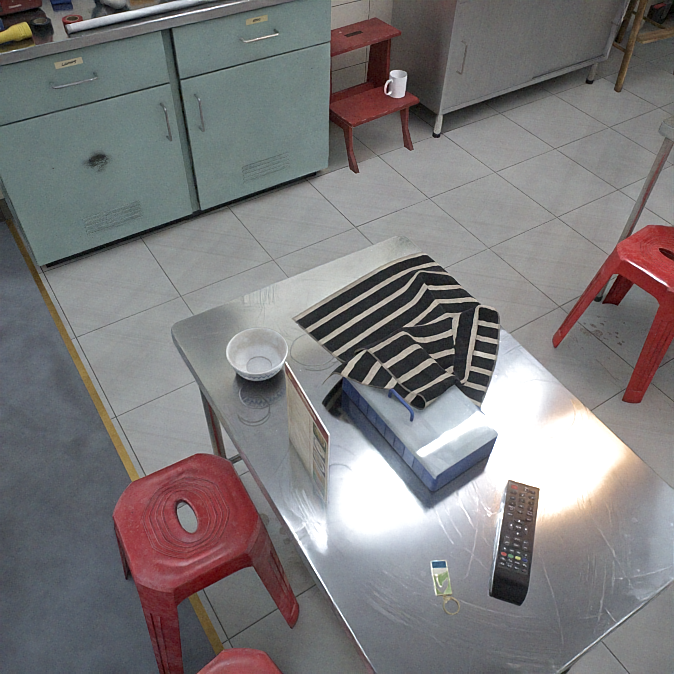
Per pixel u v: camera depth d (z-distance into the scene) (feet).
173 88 7.482
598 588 3.210
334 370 3.840
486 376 4.092
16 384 6.997
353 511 3.452
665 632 5.445
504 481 3.597
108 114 7.185
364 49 10.350
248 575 5.672
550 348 7.560
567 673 5.210
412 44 10.033
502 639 3.036
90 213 7.860
